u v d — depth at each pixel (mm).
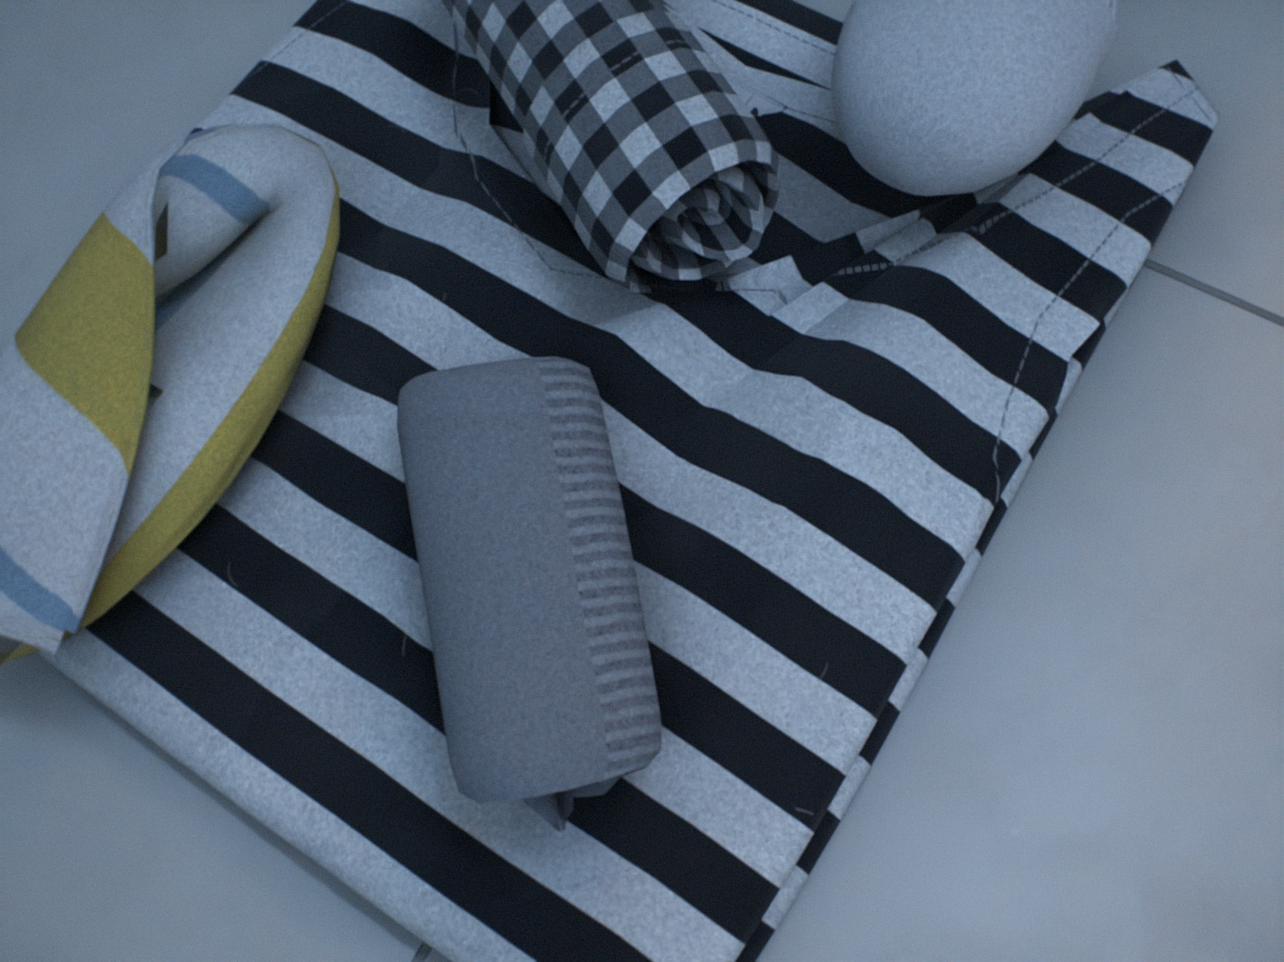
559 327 405
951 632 390
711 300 408
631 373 400
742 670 368
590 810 358
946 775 375
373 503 391
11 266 459
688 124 370
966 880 365
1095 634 387
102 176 470
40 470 368
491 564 339
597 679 330
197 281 406
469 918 351
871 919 363
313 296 395
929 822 371
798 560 377
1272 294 422
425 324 405
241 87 456
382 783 365
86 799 388
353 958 368
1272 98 450
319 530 392
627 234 370
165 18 496
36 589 359
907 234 413
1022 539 399
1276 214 433
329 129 445
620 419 397
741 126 376
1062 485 404
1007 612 391
